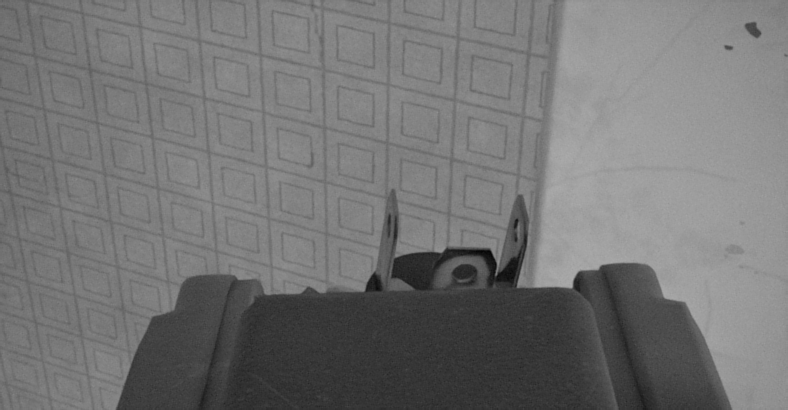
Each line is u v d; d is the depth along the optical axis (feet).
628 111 1.514
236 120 5.039
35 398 6.524
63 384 6.375
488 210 4.832
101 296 5.906
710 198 1.538
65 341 6.183
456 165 4.772
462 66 4.528
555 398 0.352
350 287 5.307
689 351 0.548
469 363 0.368
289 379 0.364
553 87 1.536
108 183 5.488
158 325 0.583
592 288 0.603
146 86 5.111
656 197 1.565
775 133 1.461
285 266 5.376
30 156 5.571
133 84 5.130
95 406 6.378
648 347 0.550
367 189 4.989
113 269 5.775
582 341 0.378
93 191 5.548
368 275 5.234
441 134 4.720
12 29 5.204
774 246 1.542
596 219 1.615
